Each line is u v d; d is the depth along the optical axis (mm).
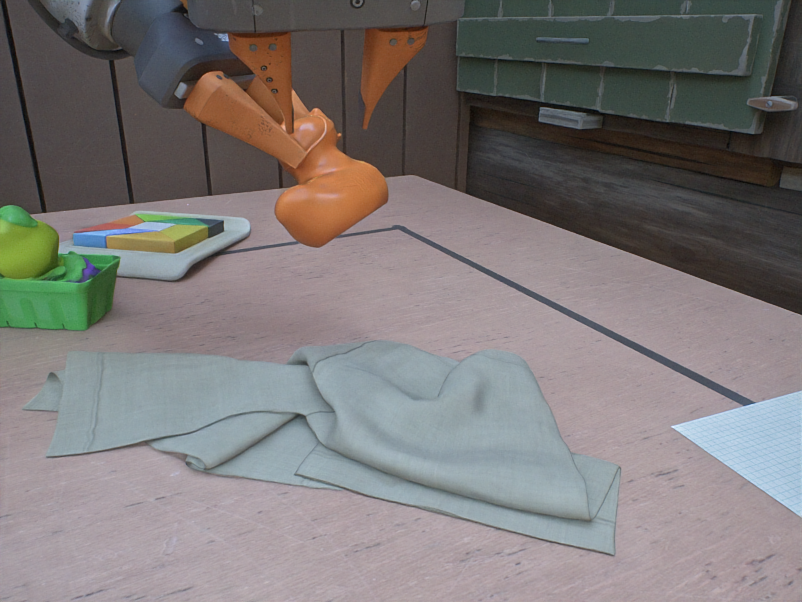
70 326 570
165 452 411
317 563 328
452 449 404
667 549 340
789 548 341
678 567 328
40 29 986
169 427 424
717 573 325
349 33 1221
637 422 450
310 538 344
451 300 648
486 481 362
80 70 1029
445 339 567
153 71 416
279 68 384
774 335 583
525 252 792
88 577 317
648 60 915
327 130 470
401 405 414
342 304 635
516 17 1133
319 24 358
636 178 1079
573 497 350
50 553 331
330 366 445
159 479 387
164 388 452
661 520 360
